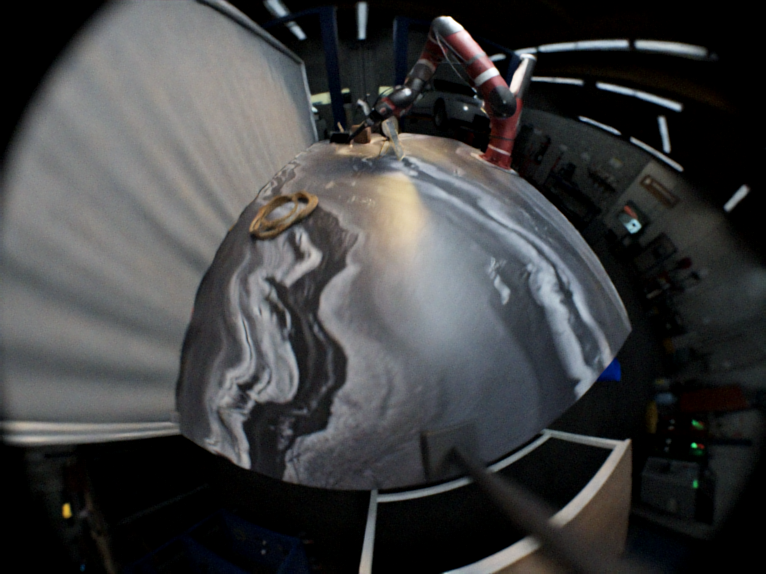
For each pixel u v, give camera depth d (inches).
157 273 4.19
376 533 14.95
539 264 9.24
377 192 12.76
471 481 2.29
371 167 16.47
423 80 11.03
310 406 5.53
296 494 19.96
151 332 3.52
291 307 7.65
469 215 11.38
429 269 8.65
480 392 5.72
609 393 23.15
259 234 10.20
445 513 17.81
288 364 6.33
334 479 3.96
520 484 18.30
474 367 6.27
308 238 10.01
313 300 7.83
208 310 7.48
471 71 6.69
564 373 5.46
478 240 9.93
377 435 5.08
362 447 4.81
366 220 10.68
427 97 74.80
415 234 9.96
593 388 27.16
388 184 13.64
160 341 4.17
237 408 4.97
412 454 4.64
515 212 12.70
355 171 15.88
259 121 10.56
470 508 17.54
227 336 6.73
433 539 12.81
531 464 21.00
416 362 6.49
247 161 12.02
